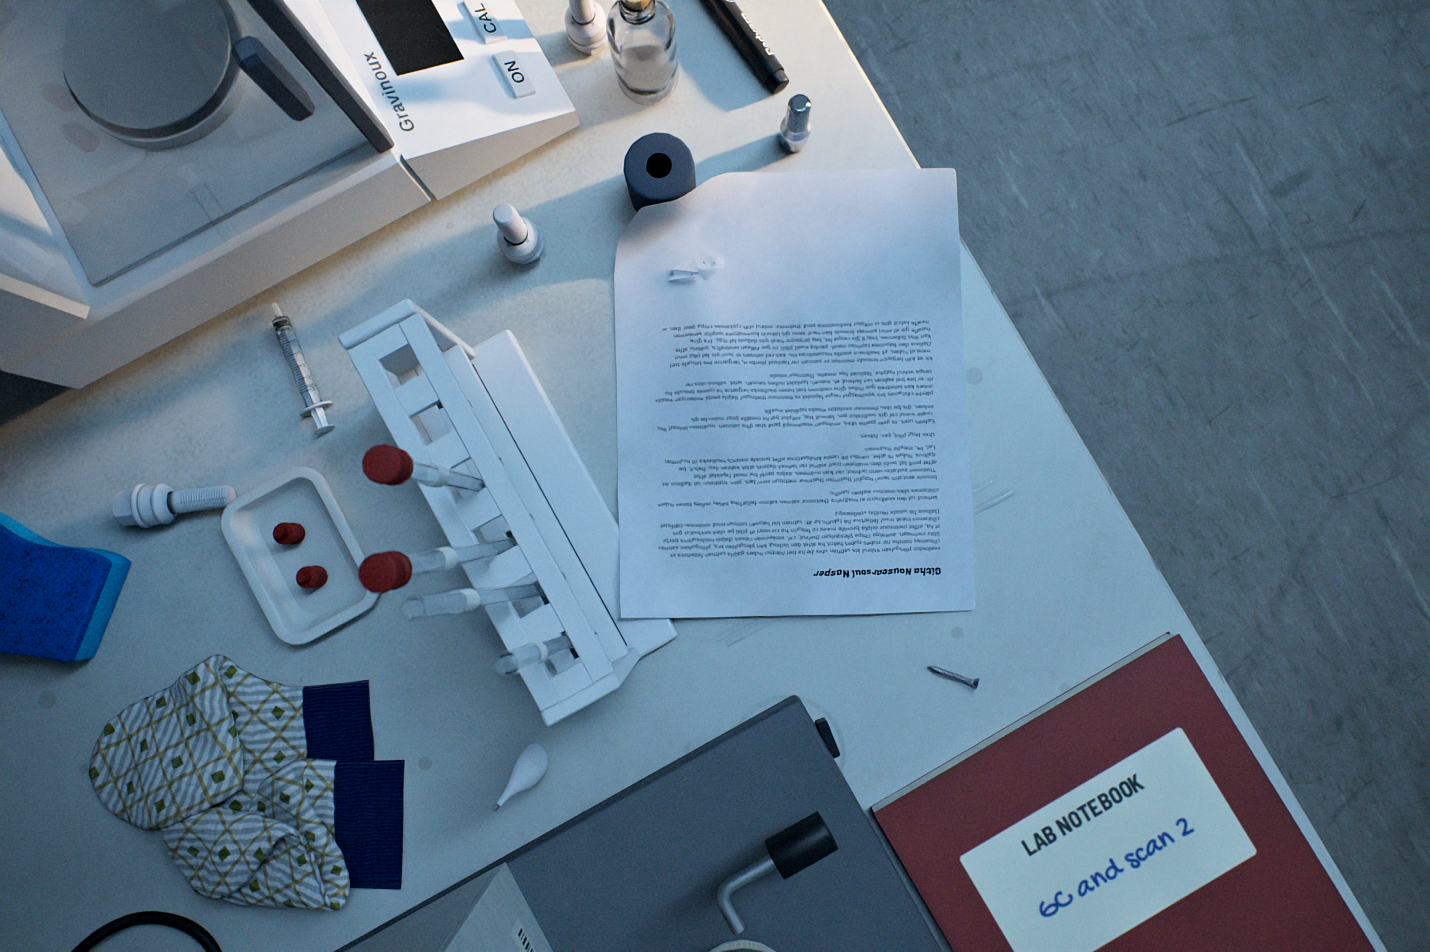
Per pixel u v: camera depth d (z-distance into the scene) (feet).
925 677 1.956
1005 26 5.125
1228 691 1.954
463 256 2.023
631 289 2.014
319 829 1.864
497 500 1.555
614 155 2.039
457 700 1.954
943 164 5.069
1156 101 5.093
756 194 2.027
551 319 2.013
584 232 2.027
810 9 2.063
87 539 1.980
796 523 1.978
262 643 1.963
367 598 1.921
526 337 2.010
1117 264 5.027
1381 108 5.088
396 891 1.926
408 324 1.577
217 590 1.972
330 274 2.021
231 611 1.968
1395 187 5.056
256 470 1.990
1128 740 1.901
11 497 1.987
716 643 1.962
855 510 1.975
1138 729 1.903
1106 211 5.049
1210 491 4.938
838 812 1.828
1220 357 4.990
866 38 5.121
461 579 1.973
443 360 1.573
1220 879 1.881
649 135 1.891
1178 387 4.978
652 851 1.823
